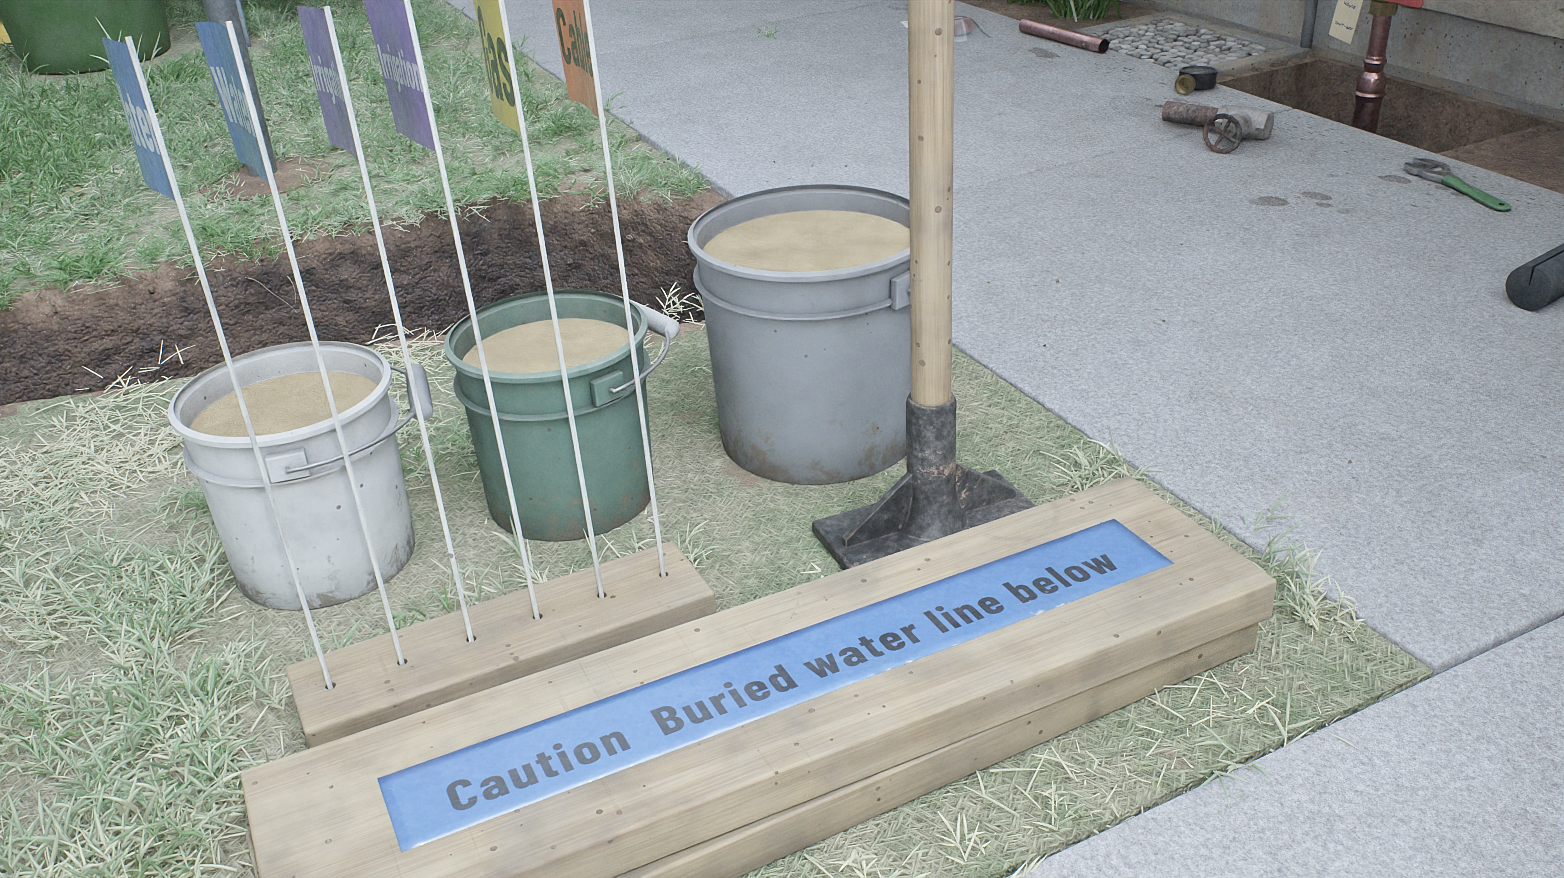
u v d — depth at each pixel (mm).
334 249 2076
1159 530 1136
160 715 1100
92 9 2916
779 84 2558
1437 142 2361
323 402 1253
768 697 984
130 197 2221
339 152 2384
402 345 975
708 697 987
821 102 2444
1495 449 1331
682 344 1667
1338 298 1639
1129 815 961
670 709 979
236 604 1250
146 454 1488
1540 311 1580
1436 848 911
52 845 1003
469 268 2182
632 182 2145
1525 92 2238
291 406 1245
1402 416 1394
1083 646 1012
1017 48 2683
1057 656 1004
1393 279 1676
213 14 2139
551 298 1012
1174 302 1655
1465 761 977
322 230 2078
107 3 2928
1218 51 2602
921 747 971
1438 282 1662
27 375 1937
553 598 1124
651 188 2152
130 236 2065
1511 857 901
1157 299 1664
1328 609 1130
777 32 2897
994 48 2692
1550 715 1012
